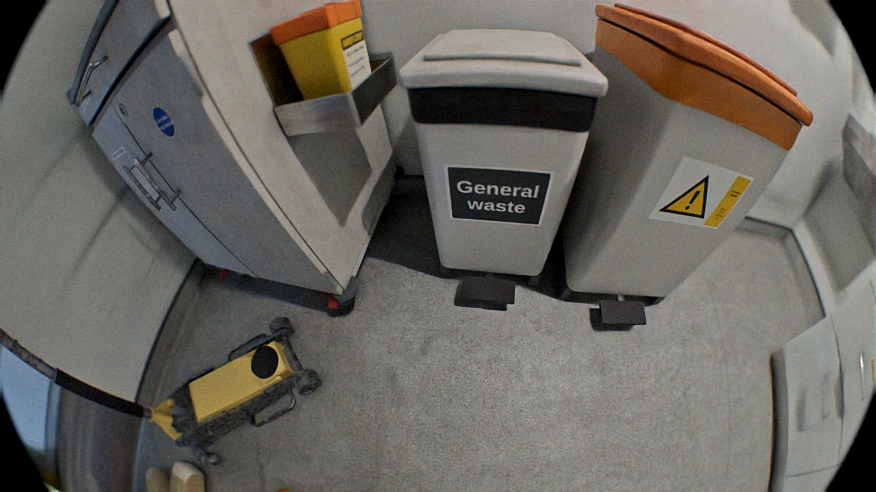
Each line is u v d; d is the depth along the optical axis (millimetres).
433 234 953
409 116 792
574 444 496
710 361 517
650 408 500
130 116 239
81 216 343
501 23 511
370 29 569
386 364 690
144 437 468
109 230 467
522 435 536
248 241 519
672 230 415
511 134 396
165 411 433
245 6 227
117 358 454
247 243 529
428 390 637
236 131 296
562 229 789
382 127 781
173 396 489
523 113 359
